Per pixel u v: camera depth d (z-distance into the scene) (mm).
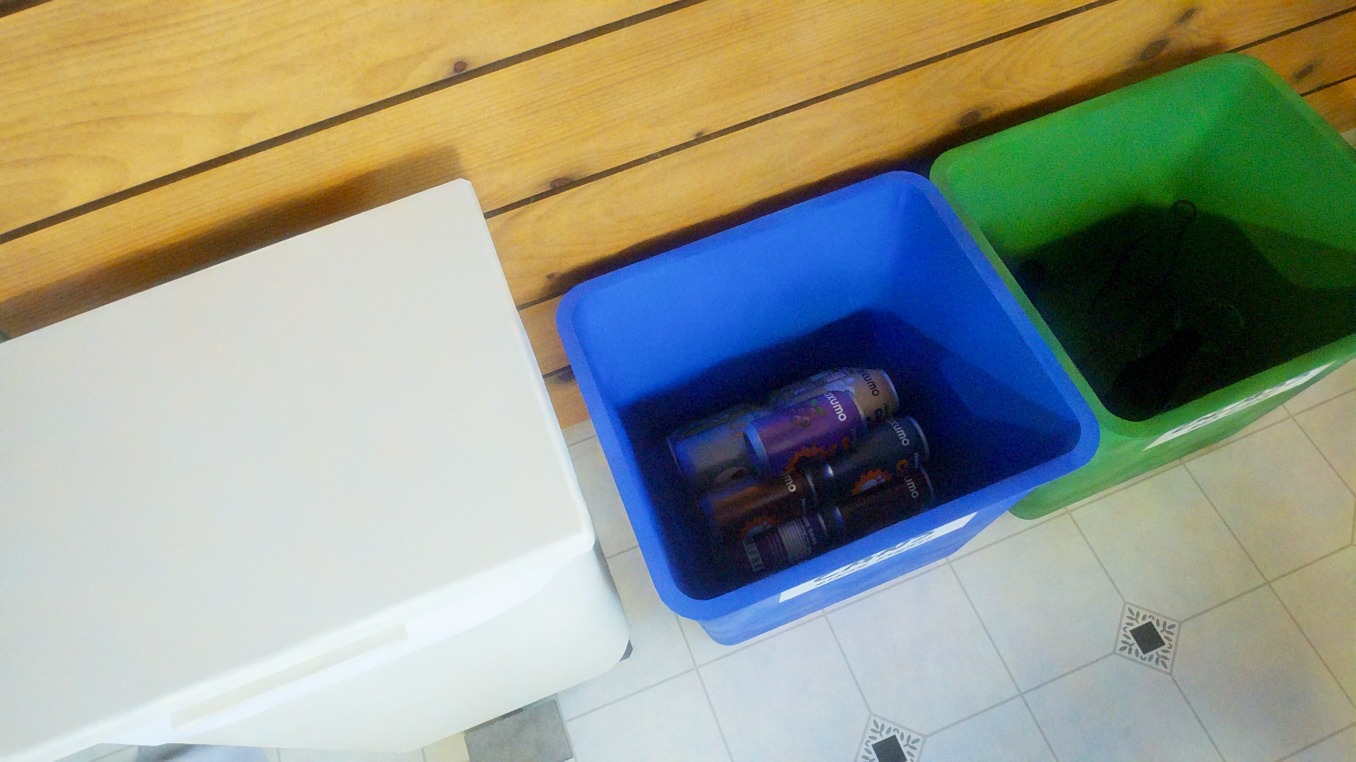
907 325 1002
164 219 639
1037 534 1053
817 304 1006
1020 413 825
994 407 870
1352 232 860
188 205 636
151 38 521
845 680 994
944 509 711
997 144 882
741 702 992
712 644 1025
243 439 533
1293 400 1105
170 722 511
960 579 1036
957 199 854
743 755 966
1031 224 1035
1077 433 739
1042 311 1189
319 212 690
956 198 854
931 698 977
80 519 516
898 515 968
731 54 711
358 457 520
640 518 728
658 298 884
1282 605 991
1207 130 984
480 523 495
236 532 504
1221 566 1017
